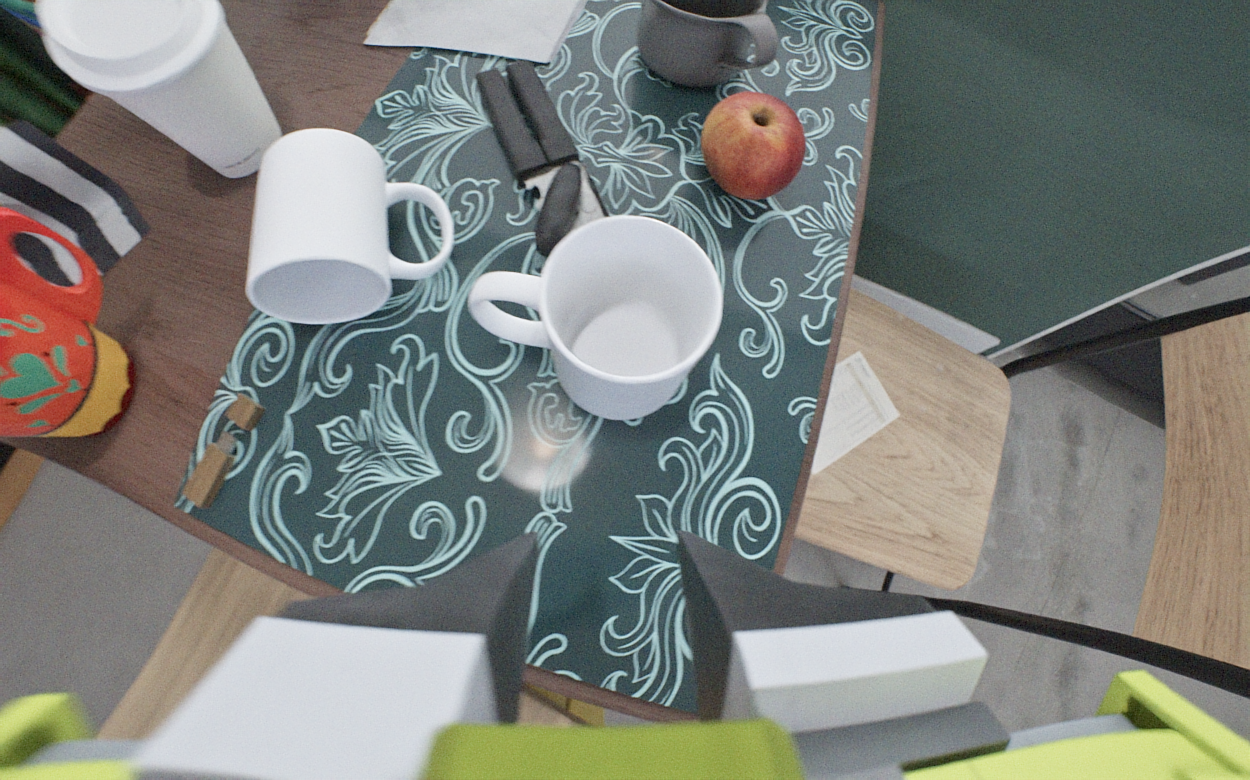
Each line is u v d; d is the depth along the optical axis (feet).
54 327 0.751
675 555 0.956
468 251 1.058
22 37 3.009
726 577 0.318
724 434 1.010
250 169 1.072
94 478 0.911
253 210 1.066
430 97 1.143
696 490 0.984
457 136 1.120
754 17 0.919
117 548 3.041
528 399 1.000
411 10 1.209
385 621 0.248
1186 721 0.188
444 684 0.200
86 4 0.728
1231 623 1.032
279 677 0.192
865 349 2.096
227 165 1.019
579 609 0.925
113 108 1.114
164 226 1.046
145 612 2.968
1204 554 1.137
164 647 1.056
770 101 0.939
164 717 1.019
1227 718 3.275
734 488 0.989
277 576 0.906
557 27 1.199
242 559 0.907
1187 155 1.625
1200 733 0.183
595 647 0.912
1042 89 1.624
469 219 1.074
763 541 0.971
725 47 1.043
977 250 2.718
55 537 3.017
